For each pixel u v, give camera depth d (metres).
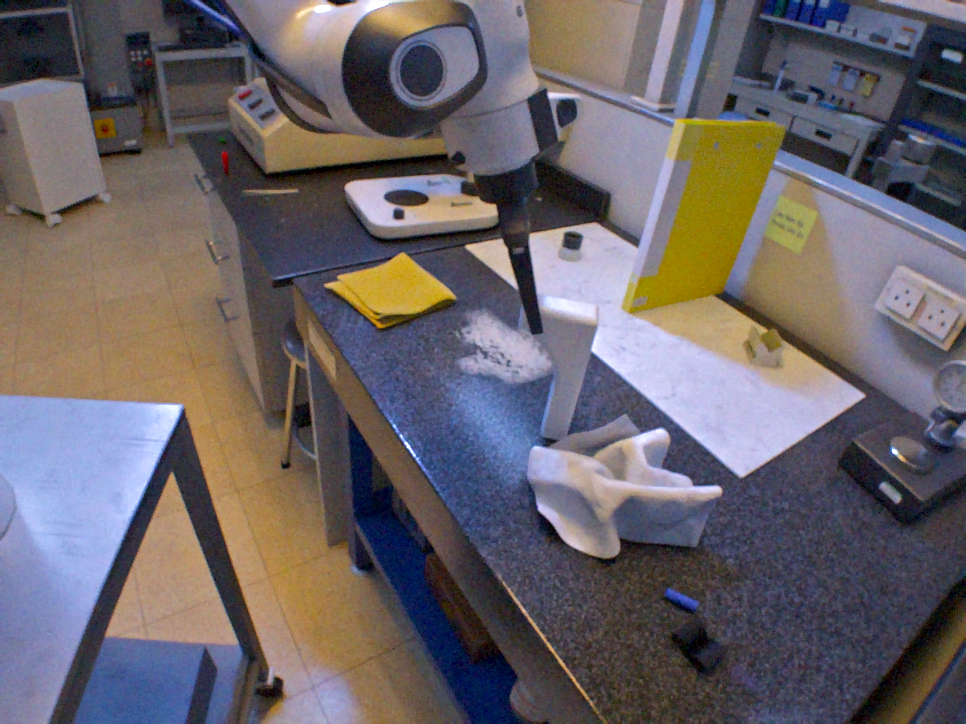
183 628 1.194
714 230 0.890
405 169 1.373
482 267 0.998
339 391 0.823
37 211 2.635
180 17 3.679
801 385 0.803
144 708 0.781
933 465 0.625
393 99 0.352
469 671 0.961
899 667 0.746
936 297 0.702
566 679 0.448
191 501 0.692
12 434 0.558
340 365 0.782
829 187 0.815
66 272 2.325
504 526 0.563
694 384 0.778
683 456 0.666
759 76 3.726
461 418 0.683
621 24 1.220
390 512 1.221
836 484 0.649
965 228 2.714
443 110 0.378
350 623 1.257
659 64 1.048
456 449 0.641
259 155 1.251
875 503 0.628
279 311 1.455
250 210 1.103
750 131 0.791
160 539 1.368
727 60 1.400
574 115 0.484
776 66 3.677
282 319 1.474
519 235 0.479
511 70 0.410
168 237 2.657
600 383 0.765
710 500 0.530
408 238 1.062
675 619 0.494
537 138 0.446
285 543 1.406
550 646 0.466
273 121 1.200
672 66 1.041
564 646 0.467
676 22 0.988
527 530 0.561
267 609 1.259
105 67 3.244
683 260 0.898
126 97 3.369
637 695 0.436
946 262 0.699
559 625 0.482
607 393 0.749
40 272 2.307
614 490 0.518
